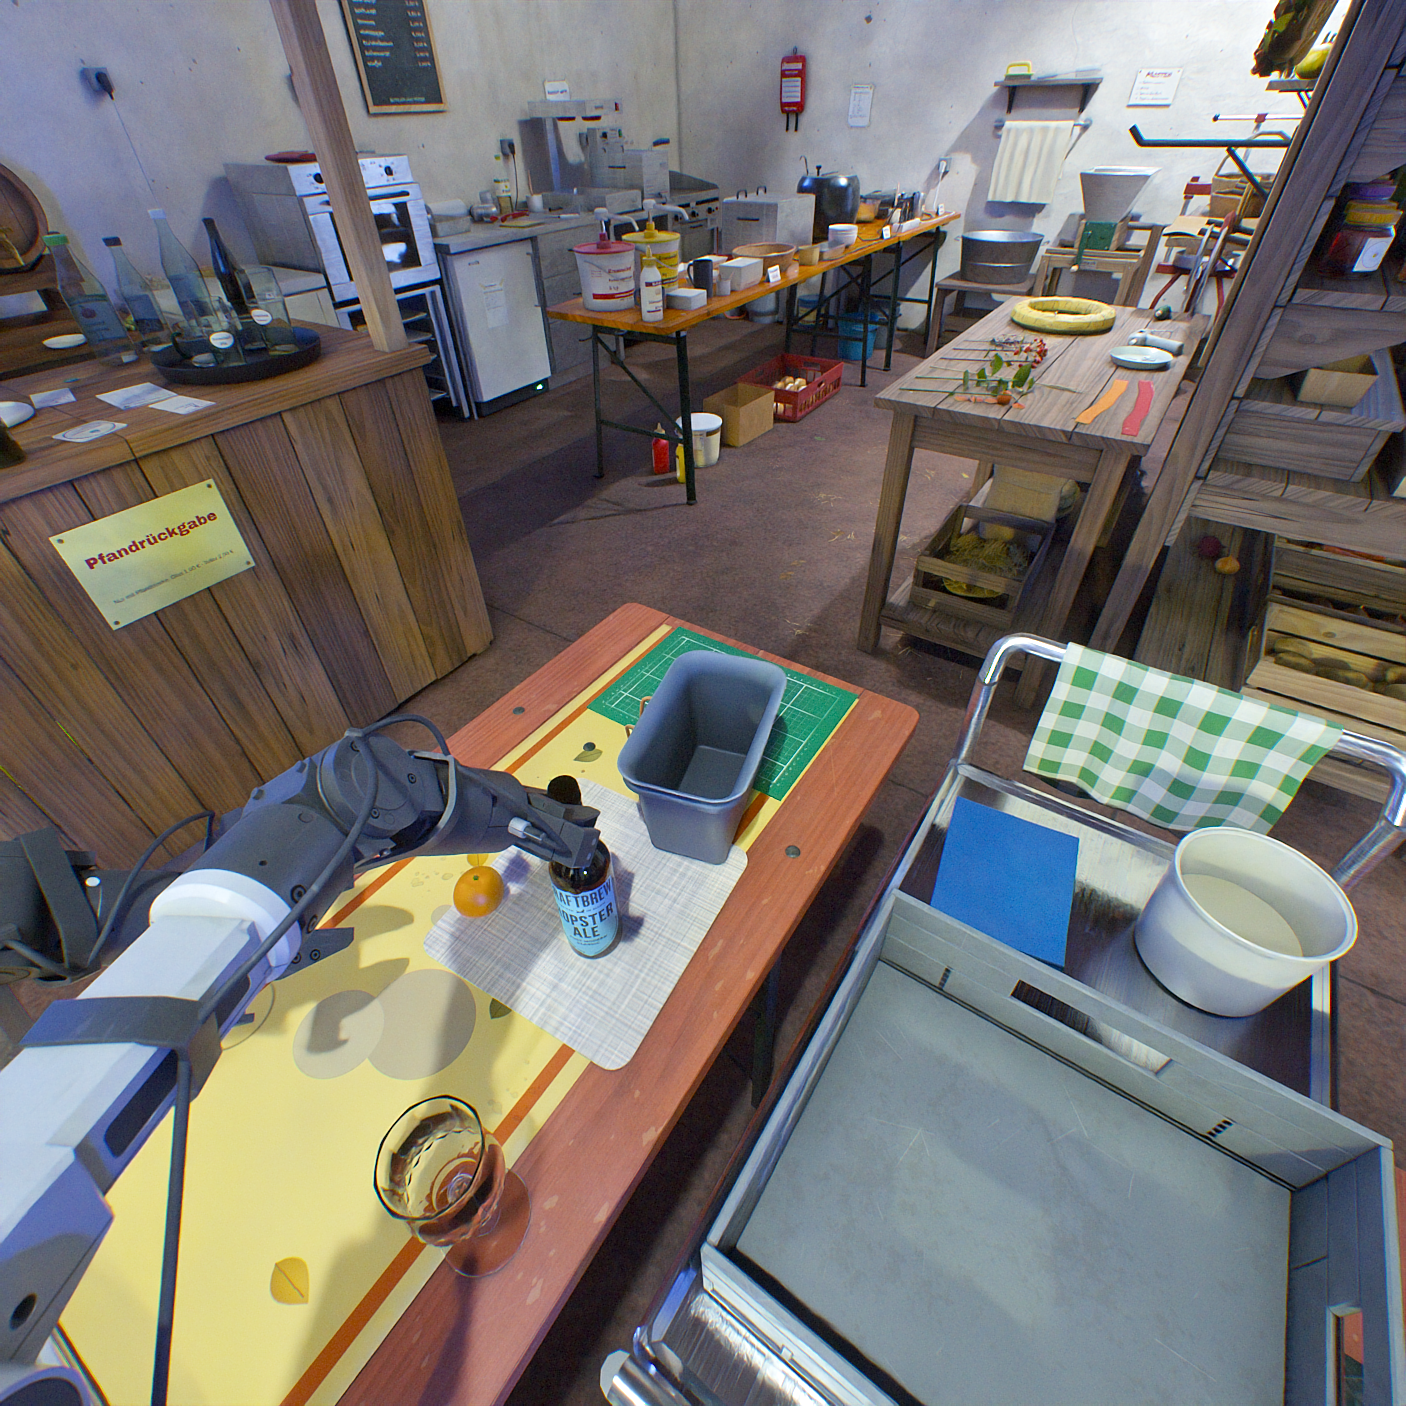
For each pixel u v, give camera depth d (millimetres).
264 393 1471
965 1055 598
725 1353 468
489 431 3844
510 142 4147
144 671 1470
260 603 1621
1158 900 640
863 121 4593
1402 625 1883
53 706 1359
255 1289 492
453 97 3826
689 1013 632
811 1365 412
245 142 3141
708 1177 1174
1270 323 1242
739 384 3747
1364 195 1317
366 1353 465
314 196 2902
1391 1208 423
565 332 4209
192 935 270
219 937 269
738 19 4684
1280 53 1166
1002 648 796
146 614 1432
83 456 1250
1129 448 1484
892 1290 483
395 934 700
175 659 1513
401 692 2061
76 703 1389
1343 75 1042
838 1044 608
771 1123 467
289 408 1511
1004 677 2139
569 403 4160
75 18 2592
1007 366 1878
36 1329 187
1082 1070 583
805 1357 409
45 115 2614
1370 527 1324
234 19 2963
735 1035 1349
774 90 4793
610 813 807
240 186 3056
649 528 2935
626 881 737
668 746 771
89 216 2807
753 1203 508
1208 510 1458
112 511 1327
